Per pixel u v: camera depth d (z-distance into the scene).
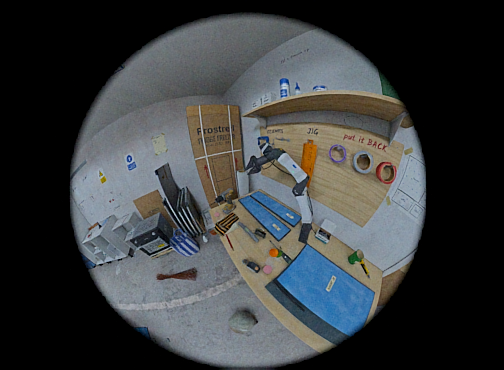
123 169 0.567
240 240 0.571
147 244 0.622
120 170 0.527
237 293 0.628
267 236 0.584
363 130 0.152
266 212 0.772
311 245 0.461
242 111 0.862
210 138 0.839
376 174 0.154
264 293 0.269
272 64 0.273
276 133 0.640
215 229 0.638
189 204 1.162
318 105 0.250
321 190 0.497
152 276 0.522
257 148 0.934
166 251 0.886
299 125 0.454
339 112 0.218
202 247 1.169
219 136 0.883
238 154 1.124
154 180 1.020
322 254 0.382
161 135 0.828
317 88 0.170
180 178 1.309
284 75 0.298
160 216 0.983
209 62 0.263
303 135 0.467
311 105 0.276
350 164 0.284
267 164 0.880
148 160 0.845
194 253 1.044
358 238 0.282
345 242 0.374
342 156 0.311
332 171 0.394
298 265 0.360
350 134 0.223
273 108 0.422
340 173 0.353
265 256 0.459
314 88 0.183
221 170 1.089
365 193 0.236
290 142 0.574
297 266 0.356
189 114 0.587
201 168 0.932
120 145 0.403
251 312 0.419
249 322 0.260
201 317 0.297
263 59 0.270
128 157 0.578
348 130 0.223
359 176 0.253
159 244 0.798
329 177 0.423
